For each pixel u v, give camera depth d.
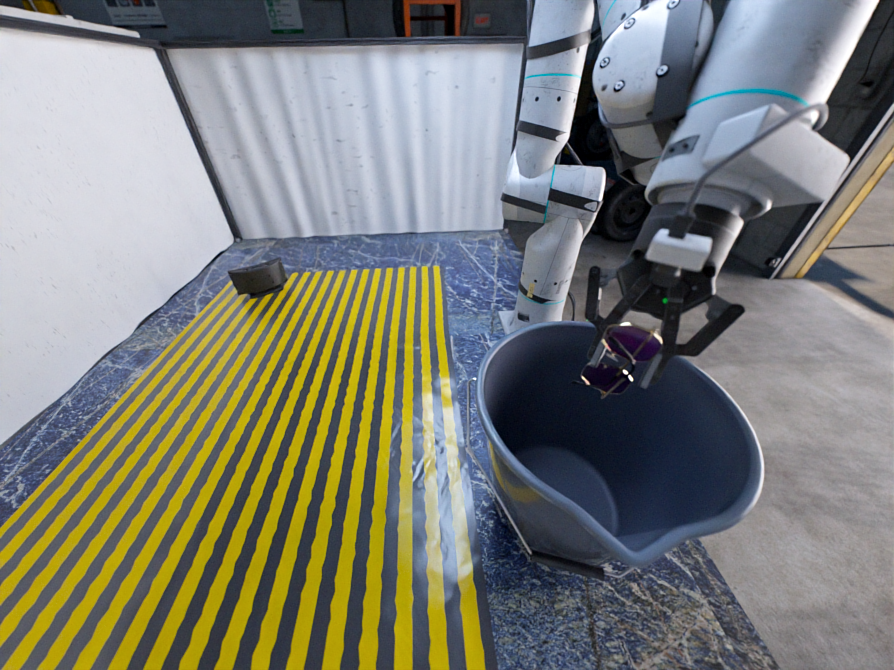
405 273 1.227
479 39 1.124
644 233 0.312
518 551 0.495
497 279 1.180
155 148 1.085
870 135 2.063
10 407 0.677
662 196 0.318
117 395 0.761
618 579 0.466
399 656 0.406
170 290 1.121
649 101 0.313
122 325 0.923
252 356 0.863
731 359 1.950
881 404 1.666
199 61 1.138
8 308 0.676
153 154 1.073
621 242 3.378
